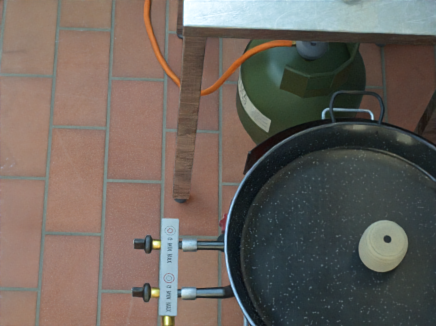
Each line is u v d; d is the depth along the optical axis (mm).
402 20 2035
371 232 1872
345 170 1992
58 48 2927
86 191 2774
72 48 2929
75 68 2907
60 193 2768
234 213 1913
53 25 2953
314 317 1886
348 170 1993
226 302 2682
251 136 2769
